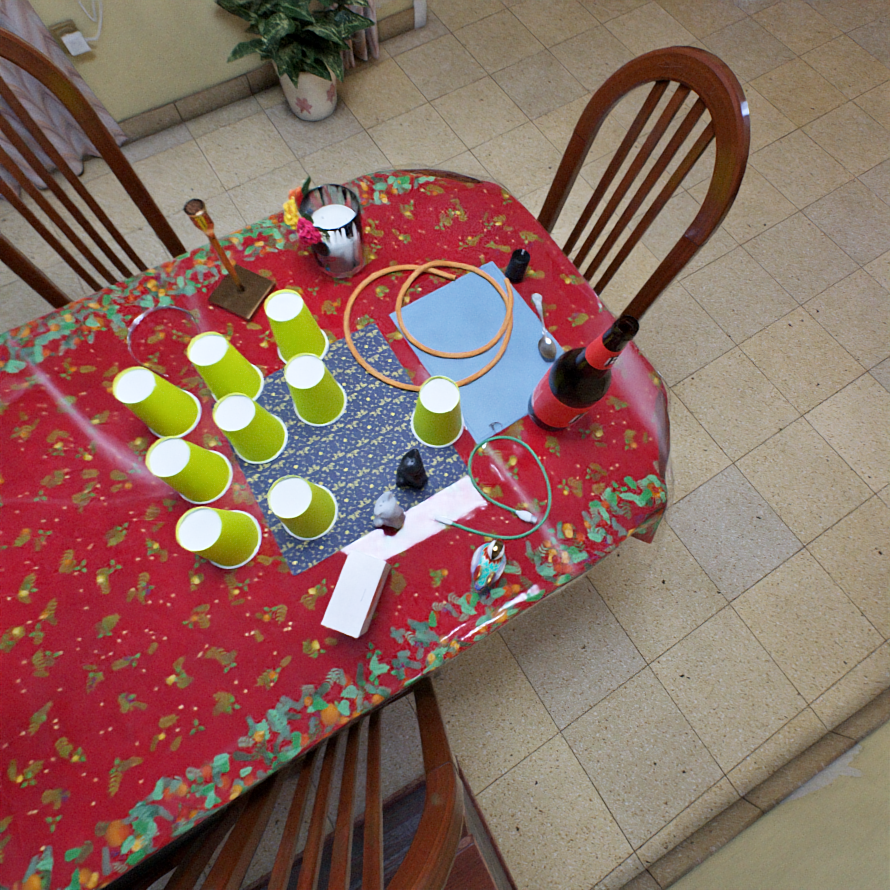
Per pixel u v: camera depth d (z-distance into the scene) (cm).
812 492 153.2
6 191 85.3
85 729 62.9
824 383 165.6
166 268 85.5
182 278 85.1
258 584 69.0
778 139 201.5
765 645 138.5
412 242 88.7
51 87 77.9
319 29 162.4
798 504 151.9
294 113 200.6
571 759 128.6
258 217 184.9
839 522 150.2
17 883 57.4
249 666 65.6
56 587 68.5
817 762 123.5
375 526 71.7
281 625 67.3
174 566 69.6
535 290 85.7
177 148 195.3
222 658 65.8
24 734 62.7
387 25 212.3
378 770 59.3
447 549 71.0
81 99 80.8
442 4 225.7
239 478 74.0
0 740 62.4
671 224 186.7
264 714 63.7
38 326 81.8
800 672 136.3
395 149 197.0
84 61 168.2
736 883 105.2
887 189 193.5
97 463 74.4
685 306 174.8
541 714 131.9
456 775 51.3
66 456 74.7
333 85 193.0
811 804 114.0
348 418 77.2
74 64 167.4
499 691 133.6
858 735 124.6
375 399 78.3
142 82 182.1
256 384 76.8
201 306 83.6
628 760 128.7
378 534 71.6
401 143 198.1
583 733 130.6
